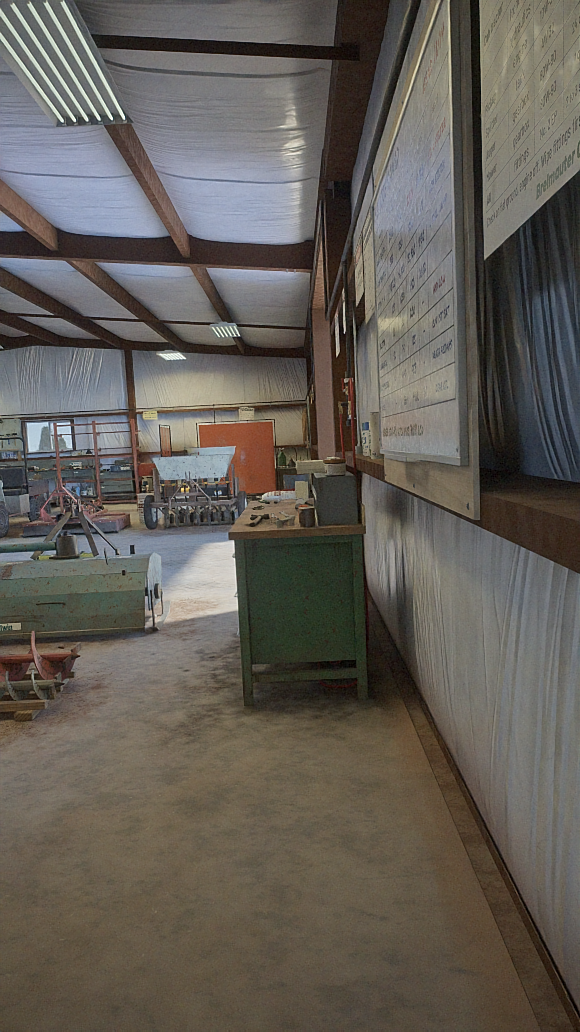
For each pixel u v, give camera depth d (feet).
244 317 42.016
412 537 10.653
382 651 13.990
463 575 7.525
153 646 15.138
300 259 26.172
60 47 11.549
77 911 6.551
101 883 6.956
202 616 17.569
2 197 21.116
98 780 9.126
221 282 33.075
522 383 5.321
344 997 5.389
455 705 8.257
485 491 4.257
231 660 13.893
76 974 5.763
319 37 12.867
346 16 10.874
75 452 56.420
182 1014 5.304
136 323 46.311
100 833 7.863
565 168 2.672
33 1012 5.393
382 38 11.524
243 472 48.232
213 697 11.912
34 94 12.774
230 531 11.147
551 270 4.524
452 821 7.753
